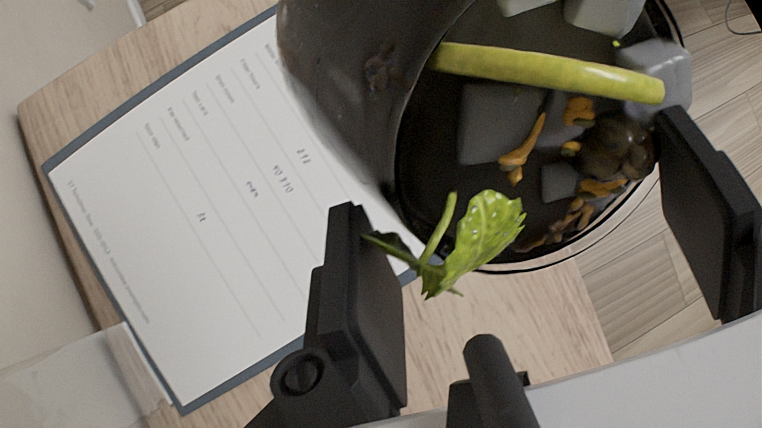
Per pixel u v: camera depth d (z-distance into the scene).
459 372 0.428
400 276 0.425
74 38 0.704
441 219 0.122
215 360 0.431
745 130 1.150
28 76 0.515
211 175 0.428
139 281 0.432
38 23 0.587
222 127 0.427
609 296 1.178
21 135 0.459
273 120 0.425
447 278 0.103
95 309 0.439
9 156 0.424
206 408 0.437
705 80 1.152
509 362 0.064
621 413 0.058
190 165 0.428
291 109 0.424
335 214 0.130
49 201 0.438
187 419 0.437
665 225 1.168
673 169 0.110
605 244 1.176
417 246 0.423
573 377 0.065
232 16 0.428
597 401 0.061
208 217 0.429
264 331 0.429
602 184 0.129
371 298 0.119
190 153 0.428
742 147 1.152
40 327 0.374
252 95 0.425
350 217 0.129
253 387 0.435
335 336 0.105
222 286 0.430
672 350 0.061
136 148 0.430
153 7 1.203
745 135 1.150
